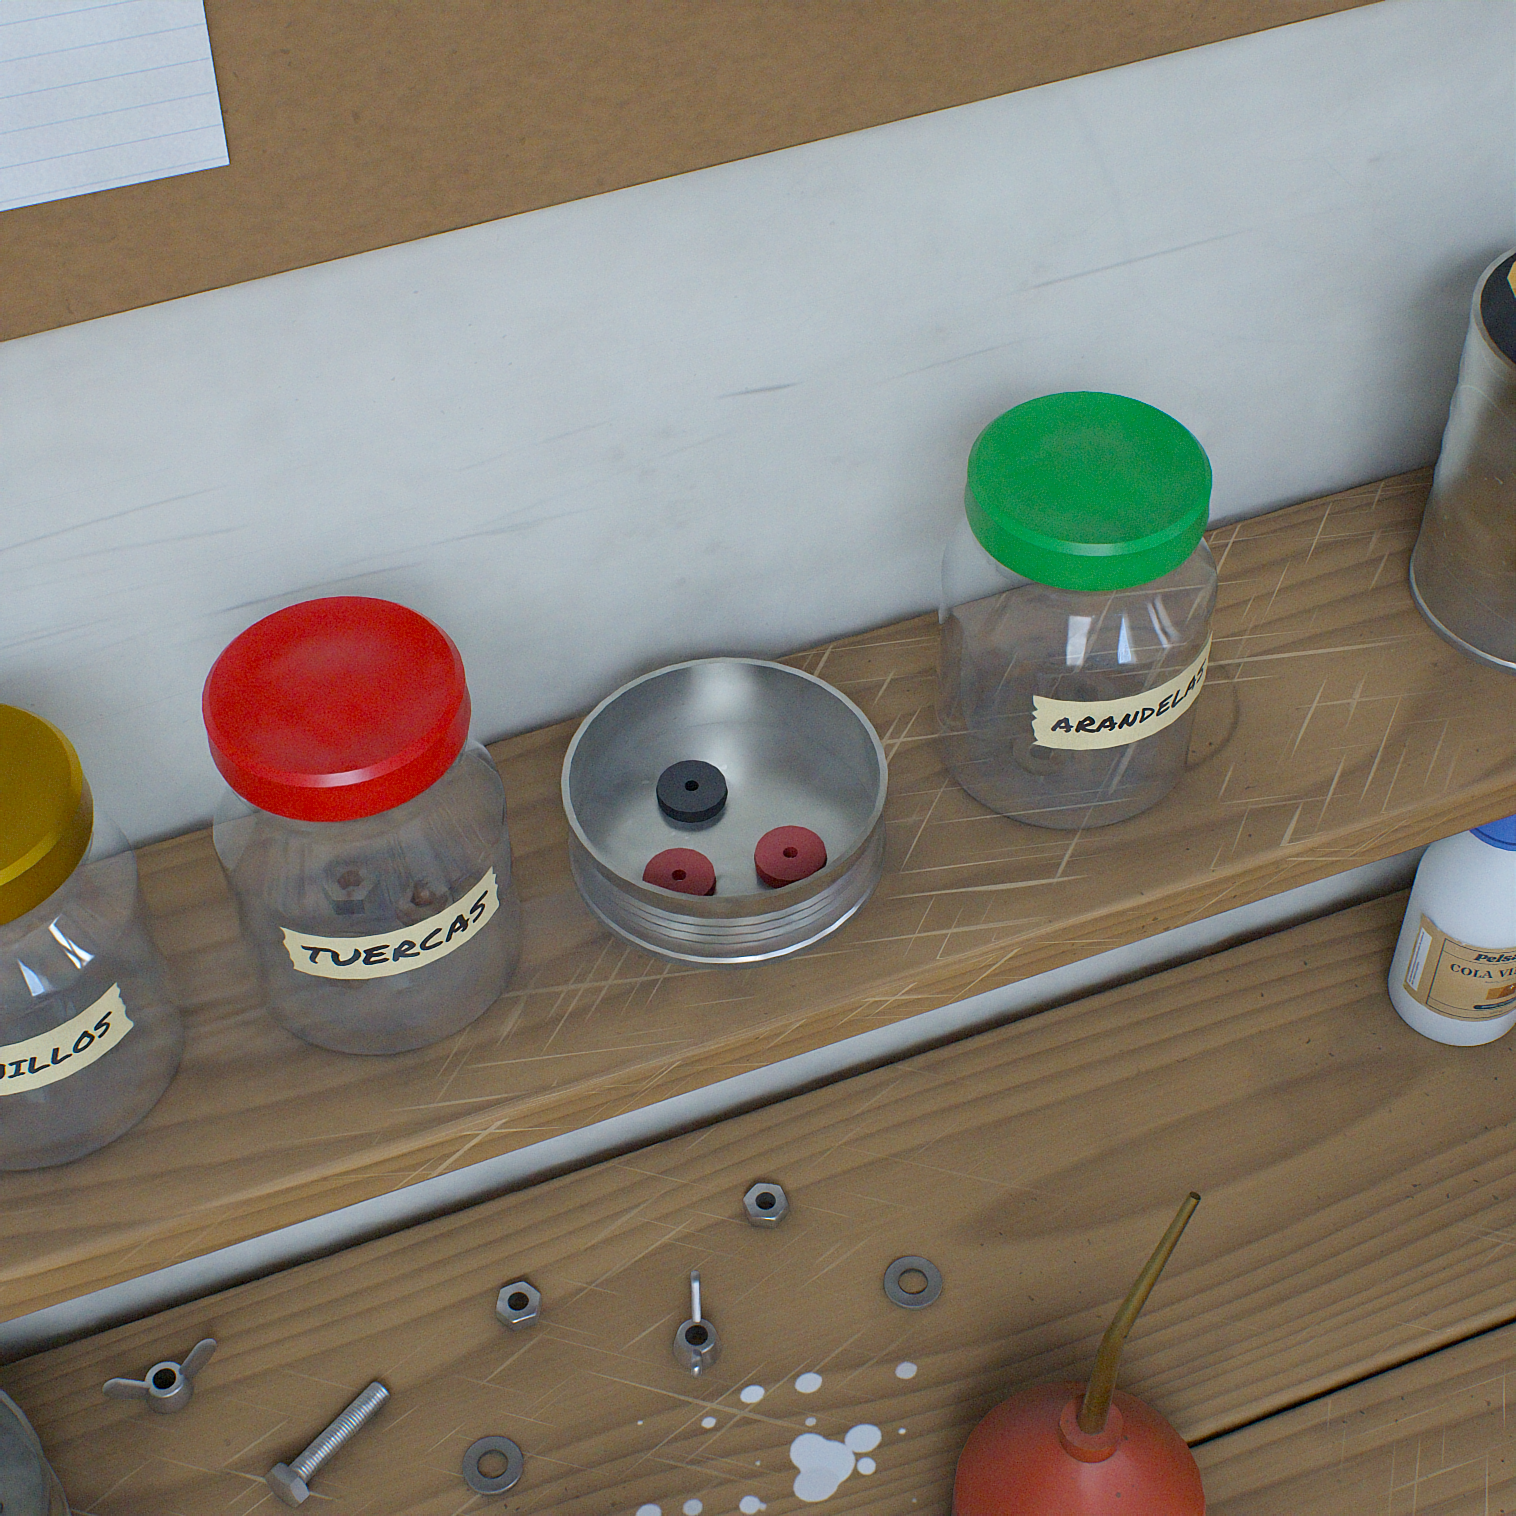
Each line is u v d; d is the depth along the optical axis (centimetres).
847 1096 90.4
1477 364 67.8
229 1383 83.3
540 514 68.3
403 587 68.3
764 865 67.3
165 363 60.4
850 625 76.1
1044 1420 75.0
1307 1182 87.7
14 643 64.6
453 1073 64.1
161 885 68.3
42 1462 77.8
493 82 56.0
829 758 70.4
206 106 53.6
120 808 70.1
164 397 61.1
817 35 58.3
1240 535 76.6
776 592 73.9
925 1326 84.3
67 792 57.1
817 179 63.8
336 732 58.2
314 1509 80.3
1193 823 69.1
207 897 68.0
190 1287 87.5
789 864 67.3
